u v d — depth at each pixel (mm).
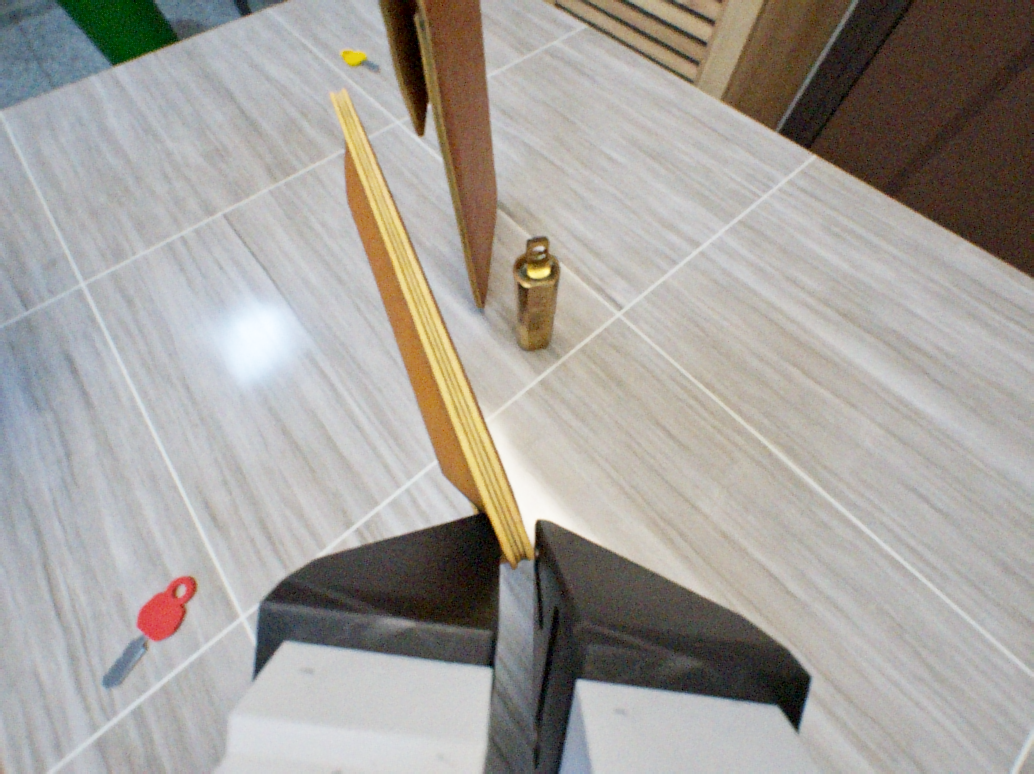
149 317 273
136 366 257
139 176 332
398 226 69
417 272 65
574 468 226
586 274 283
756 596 198
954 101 651
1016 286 274
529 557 58
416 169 331
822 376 248
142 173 333
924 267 282
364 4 443
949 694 181
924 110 683
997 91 609
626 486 222
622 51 398
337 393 247
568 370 252
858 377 247
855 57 704
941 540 208
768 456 227
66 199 322
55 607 200
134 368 257
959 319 264
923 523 211
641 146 339
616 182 321
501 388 247
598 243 295
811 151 850
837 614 195
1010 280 276
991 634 190
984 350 254
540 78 381
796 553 206
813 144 839
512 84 378
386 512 217
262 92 378
